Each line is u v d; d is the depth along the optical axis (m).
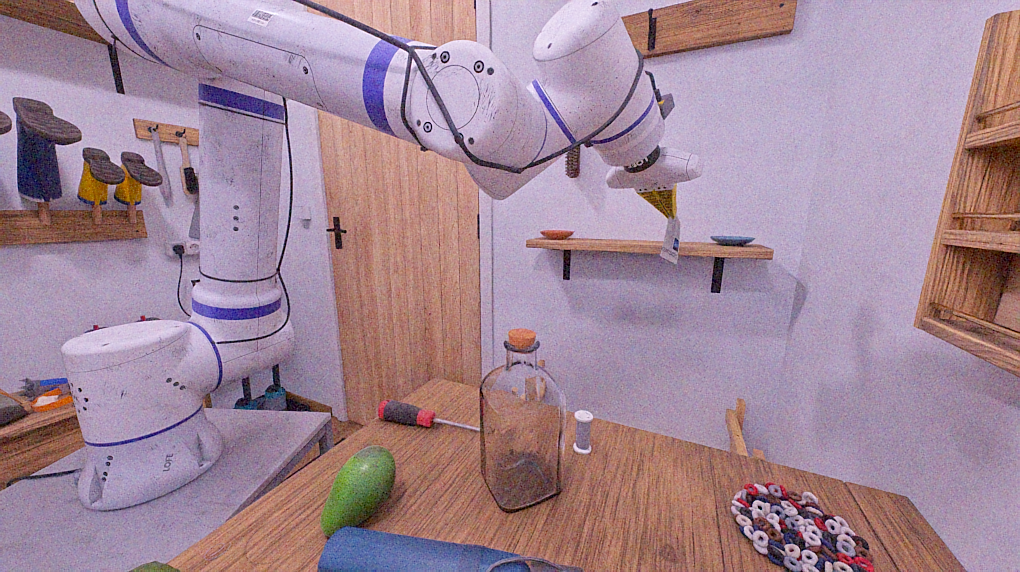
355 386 1.778
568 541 0.382
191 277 1.731
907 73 0.529
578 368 1.221
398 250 1.491
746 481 0.466
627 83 0.404
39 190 1.218
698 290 1.013
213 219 0.659
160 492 0.613
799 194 0.876
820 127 0.837
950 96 0.438
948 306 0.351
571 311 1.195
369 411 1.765
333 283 1.711
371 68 0.336
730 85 0.898
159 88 1.568
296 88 0.389
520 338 0.411
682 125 0.959
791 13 0.805
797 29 0.824
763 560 0.361
